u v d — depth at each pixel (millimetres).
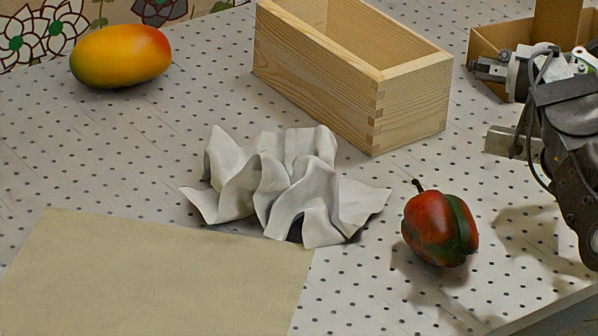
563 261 1823
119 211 1853
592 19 2239
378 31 2074
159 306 1709
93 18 2147
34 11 2081
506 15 2324
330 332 1695
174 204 1872
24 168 1915
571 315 1816
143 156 1953
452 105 2099
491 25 2166
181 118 2031
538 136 1591
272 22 2062
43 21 2098
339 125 2013
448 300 1750
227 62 2157
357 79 1955
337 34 2146
